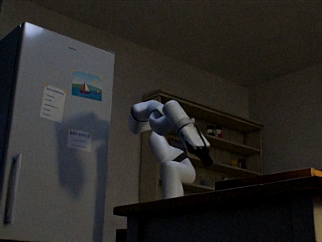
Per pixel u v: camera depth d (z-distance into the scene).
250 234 1.318
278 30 3.844
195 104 4.072
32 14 3.548
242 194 1.299
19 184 2.467
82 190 2.689
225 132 4.539
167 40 4.055
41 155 2.581
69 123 2.734
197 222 1.471
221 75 4.686
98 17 3.740
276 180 1.355
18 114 2.552
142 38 4.035
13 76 2.655
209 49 4.185
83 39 3.788
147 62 4.160
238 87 4.865
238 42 4.051
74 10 3.655
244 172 4.347
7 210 2.397
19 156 2.437
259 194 1.261
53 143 2.642
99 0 3.517
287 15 3.631
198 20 3.738
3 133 2.560
